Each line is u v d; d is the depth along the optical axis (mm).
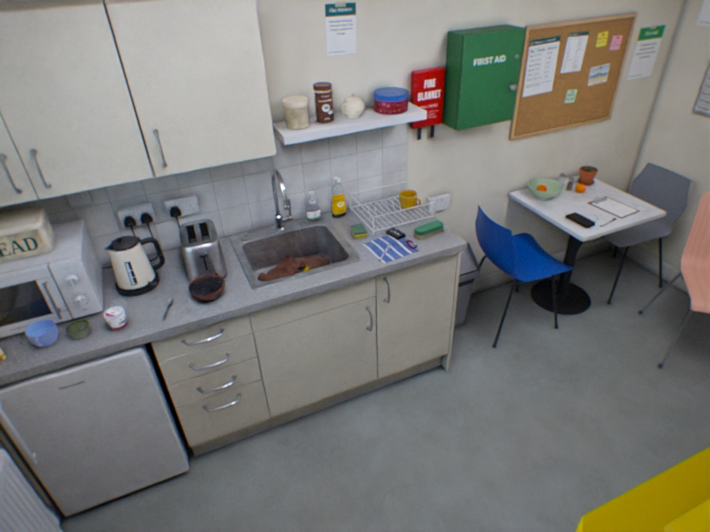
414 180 2810
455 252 2357
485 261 3416
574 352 2991
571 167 3289
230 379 2235
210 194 2347
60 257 1865
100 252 2273
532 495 2251
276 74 2197
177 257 2341
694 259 2910
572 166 3288
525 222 3380
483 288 3533
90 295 1942
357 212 2653
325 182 2570
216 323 2046
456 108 2528
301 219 2601
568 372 2860
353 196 2686
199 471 2413
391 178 2728
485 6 2443
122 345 1871
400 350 2624
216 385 2219
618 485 2276
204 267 2103
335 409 2697
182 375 2112
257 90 1898
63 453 2015
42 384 1817
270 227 2543
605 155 3366
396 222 2504
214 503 2273
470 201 3070
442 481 2324
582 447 2448
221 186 2349
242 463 2441
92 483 2161
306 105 2176
